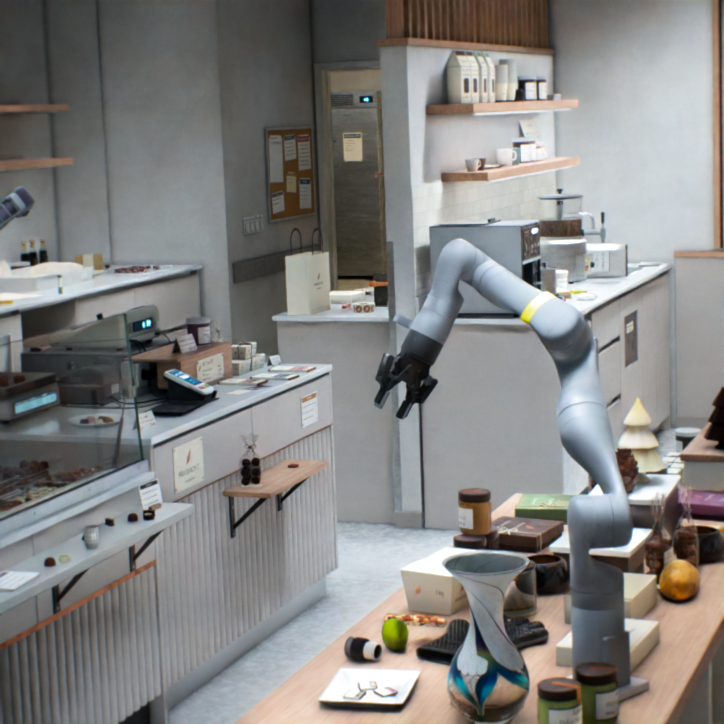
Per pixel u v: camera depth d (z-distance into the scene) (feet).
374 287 25.900
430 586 11.413
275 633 19.959
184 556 17.467
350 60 37.692
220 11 33.562
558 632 10.950
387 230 24.204
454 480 24.448
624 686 9.743
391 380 11.163
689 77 30.428
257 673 18.557
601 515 9.552
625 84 30.837
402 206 24.074
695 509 13.718
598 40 30.888
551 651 10.576
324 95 38.144
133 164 34.483
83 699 15.544
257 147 35.312
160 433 16.879
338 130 60.572
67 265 31.392
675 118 30.619
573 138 31.310
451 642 10.546
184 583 17.412
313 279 25.173
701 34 30.245
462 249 11.118
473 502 12.201
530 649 10.630
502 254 23.805
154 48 33.944
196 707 17.561
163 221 34.440
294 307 25.135
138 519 15.871
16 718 14.517
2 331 27.585
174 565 17.215
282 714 9.641
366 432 24.952
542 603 11.597
